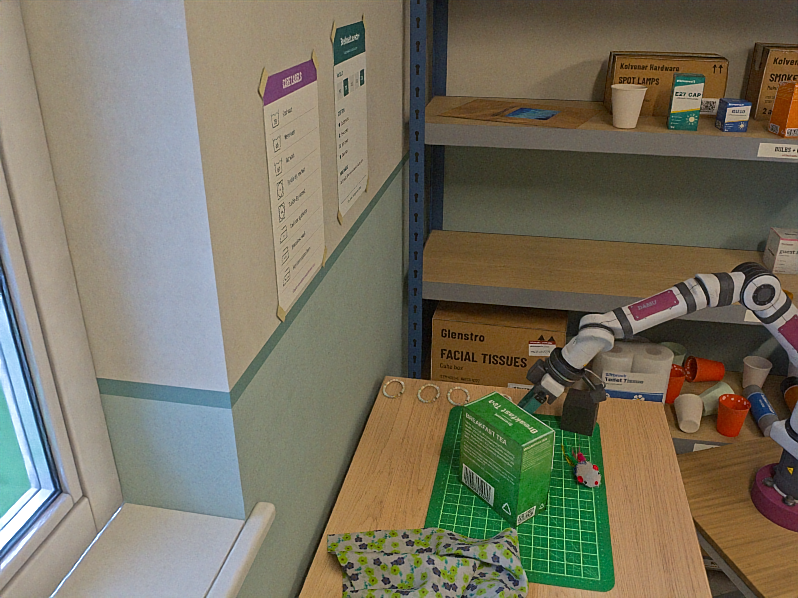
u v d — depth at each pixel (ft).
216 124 2.247
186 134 2.136
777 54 5.349
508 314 6.355
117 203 2.284
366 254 4.577
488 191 6.899
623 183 6.619
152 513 2.815
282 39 2.762
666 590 3.393
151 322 2.461
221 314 2.408
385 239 5.166
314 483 3.763
